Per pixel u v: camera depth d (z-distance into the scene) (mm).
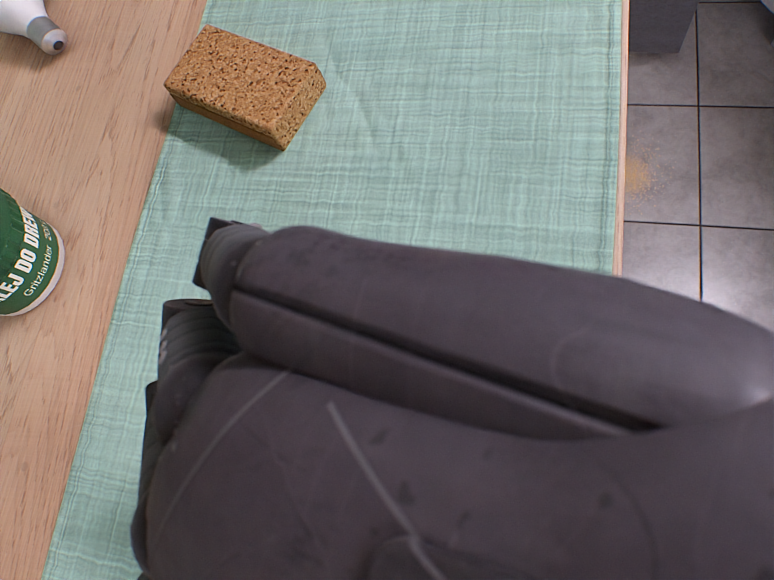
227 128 431
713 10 1324
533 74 389
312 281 64
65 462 377
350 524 54
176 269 403
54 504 369
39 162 466
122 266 415
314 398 62
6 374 409
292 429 61
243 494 61
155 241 414
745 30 1291
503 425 52
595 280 57
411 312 58
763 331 51
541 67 389
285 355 66
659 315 51
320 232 71
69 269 425
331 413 60
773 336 50
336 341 61
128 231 424
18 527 370
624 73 376
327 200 393
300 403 62
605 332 51
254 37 455
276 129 390
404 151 392
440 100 398
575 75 382
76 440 380
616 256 340
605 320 52
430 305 57
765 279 1118
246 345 70
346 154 401
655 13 1202
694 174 1214
